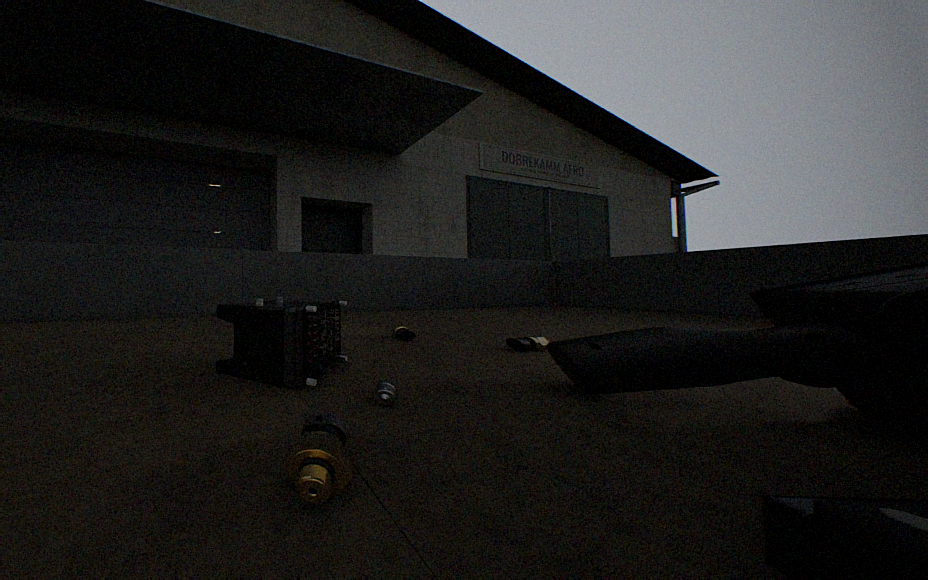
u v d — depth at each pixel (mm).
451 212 3494
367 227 3255
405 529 97
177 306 747
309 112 2476
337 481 111
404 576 82
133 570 83
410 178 3324
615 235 4490
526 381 248
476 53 3501
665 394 218
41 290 660
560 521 101
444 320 682
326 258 882
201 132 2625
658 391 224
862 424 171
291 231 2857
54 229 2618
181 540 93
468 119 3632
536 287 1161
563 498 112
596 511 105
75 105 2329
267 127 2710
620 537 94
